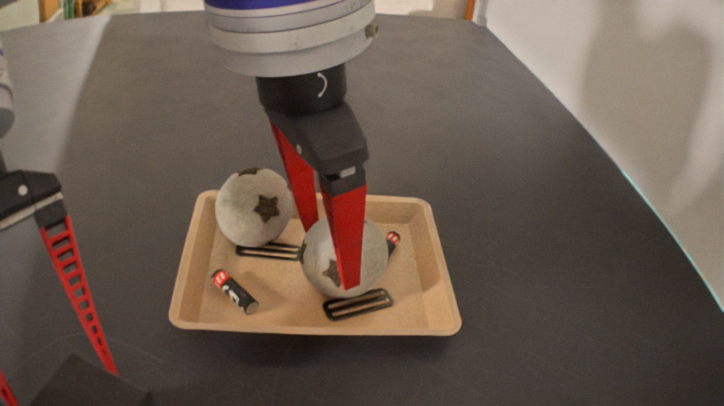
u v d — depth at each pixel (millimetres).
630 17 638
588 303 485
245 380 392
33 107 694
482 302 477
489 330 451
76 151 610
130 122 672
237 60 299
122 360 391
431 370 414
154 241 500
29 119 666
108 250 484
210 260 488
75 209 525
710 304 493
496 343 440
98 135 642
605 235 572
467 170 648
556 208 604
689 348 443
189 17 1017
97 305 430
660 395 399
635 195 646
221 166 608
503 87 863
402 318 454
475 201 598
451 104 788
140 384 376
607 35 699
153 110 701
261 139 661
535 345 441
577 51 785
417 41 994
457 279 498
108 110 694
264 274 480
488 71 912
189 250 467
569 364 426
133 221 520
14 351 377
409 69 878
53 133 640
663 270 532
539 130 754
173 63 829
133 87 753
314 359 414
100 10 3773
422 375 410
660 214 612
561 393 402
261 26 273
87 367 310
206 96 742
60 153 604
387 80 833
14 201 293
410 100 784
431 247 503
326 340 430
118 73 791
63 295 433
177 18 1010
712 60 486
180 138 649
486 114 775
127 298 441
